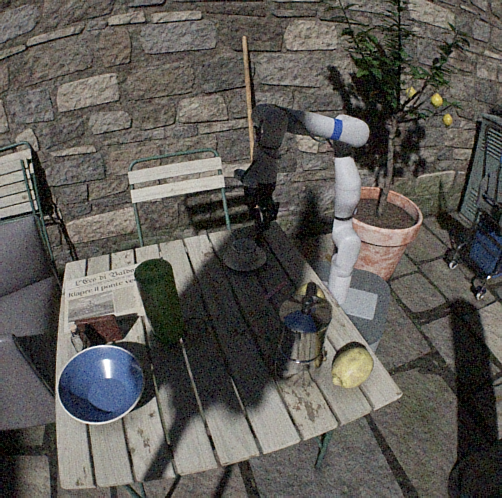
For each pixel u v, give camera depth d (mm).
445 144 2255
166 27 1418
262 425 577
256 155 897
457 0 1595
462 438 1098
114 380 640
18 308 1097
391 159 1663
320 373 662
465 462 981
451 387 1329
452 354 1487
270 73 1692
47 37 1240
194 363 695
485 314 1684
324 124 918
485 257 1794
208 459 517
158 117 1674
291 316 575
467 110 2120
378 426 1223
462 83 1984
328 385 646
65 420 551
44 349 1006
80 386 605
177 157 1826
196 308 828
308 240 2321
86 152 1657
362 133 986
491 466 743
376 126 2043
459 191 2581
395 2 1015
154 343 736
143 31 1397
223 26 1493
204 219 2091
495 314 1674
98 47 1376
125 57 1445
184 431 563
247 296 863
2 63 1224
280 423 580
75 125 1561
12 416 819
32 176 1622
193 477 1065
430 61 1839
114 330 716
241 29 1512
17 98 1358
